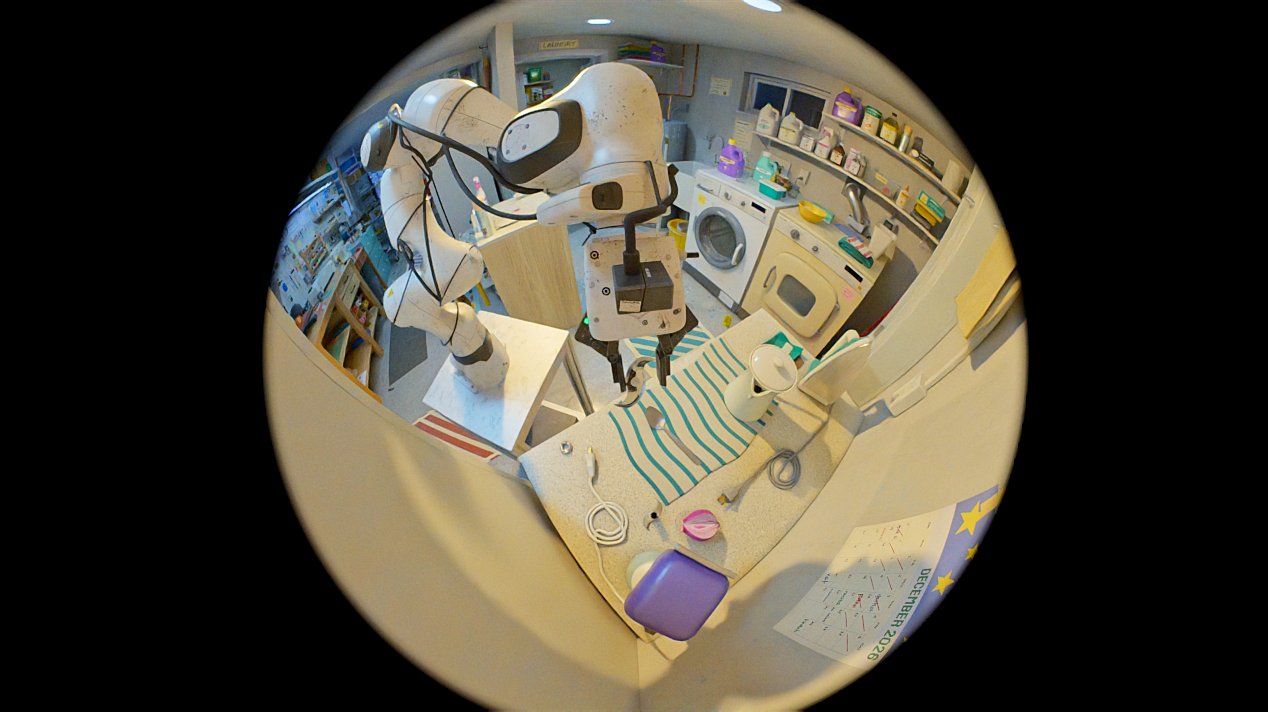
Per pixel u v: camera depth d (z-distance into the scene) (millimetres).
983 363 161
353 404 125
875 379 652
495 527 280
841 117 780
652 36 1013
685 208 2010
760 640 181
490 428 584
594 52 1119
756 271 1620
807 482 528
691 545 456
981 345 181
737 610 296
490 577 183
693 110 1772
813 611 172
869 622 84
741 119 1497
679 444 585
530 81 1912
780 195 1280
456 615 95
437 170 1382
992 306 119
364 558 55
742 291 1829
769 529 468
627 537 464
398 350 1695
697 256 258
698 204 1720
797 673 82
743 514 493
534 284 1414
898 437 358
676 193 207
